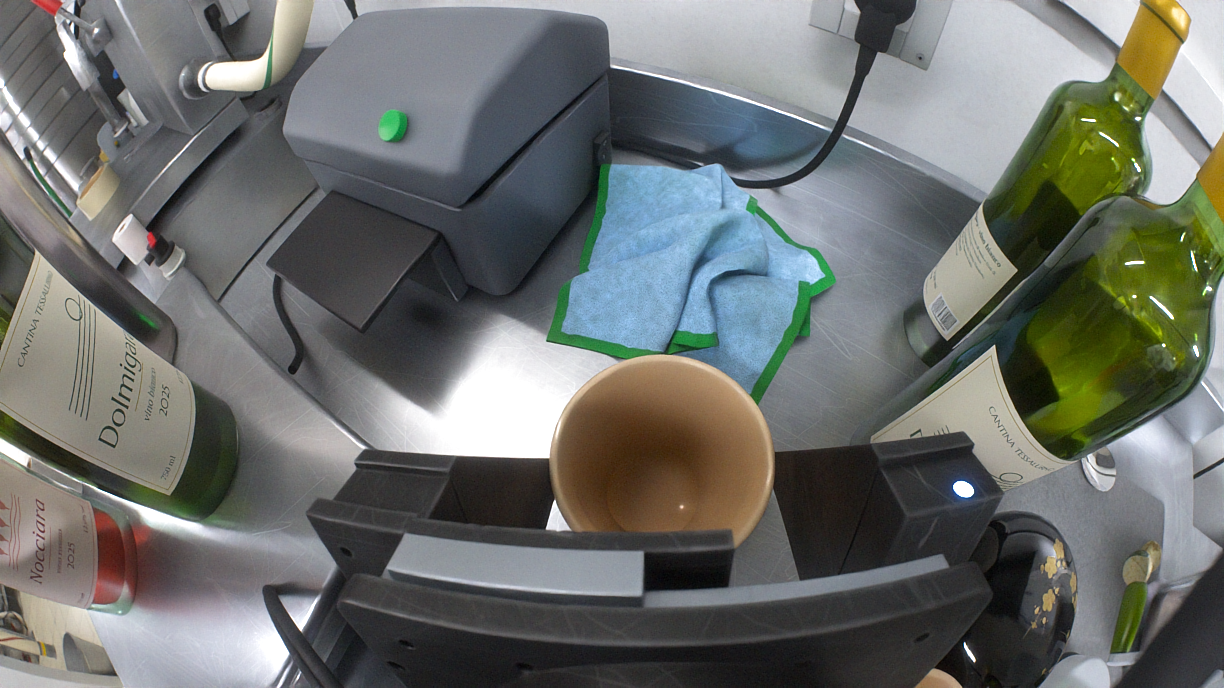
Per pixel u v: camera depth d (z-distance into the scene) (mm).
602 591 55
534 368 289
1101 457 209
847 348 286
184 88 349
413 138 207
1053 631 105
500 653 51
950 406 149
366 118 217
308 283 249
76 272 117
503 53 201
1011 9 153
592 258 328
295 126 244
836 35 252
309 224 277
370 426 272
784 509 142
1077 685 108
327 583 146
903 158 271
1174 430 205
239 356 202
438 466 85
